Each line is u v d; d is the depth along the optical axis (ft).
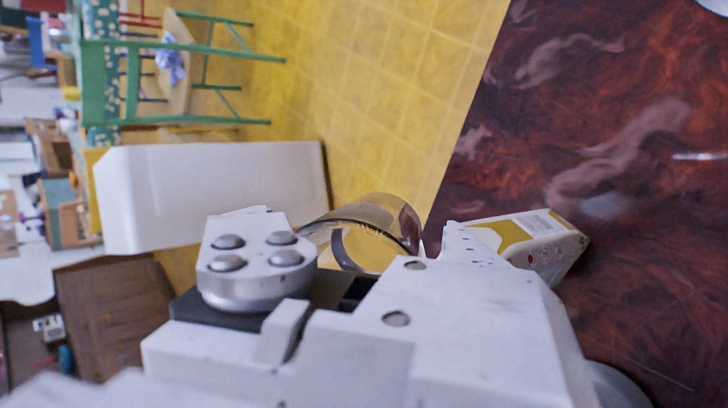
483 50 4.467
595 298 0.938
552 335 0.209
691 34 0.757
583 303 0.959
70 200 16.128
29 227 16.958
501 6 4.256
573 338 0.238
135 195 5.074
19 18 13.123
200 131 8.679
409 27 5.193
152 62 13.207
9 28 13.176
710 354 0.792
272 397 0.199
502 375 0.180
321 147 6.897
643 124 0.830
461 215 1.187
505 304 0.236
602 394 0.924
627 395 0.888
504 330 0.212
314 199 6.564
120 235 5.267
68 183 16.966
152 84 13.482
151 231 5.152
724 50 0.726
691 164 0.780
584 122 0.912
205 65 8.100
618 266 0.895
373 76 5.777
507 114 1.045
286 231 0.289
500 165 1.077
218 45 9.409
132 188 5.061
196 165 5.513
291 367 0.207
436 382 0.176
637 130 0.838
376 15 5.596
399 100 5.465
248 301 0.241
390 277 0.264
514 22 1.004
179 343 0.223
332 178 6.770
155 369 0.213
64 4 8.053
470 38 4.568
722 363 0.780
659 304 0.846
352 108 6.191
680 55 0.773
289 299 0.241
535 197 1.016
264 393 0.200
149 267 14.762
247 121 7.780
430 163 5.198
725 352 0.775
